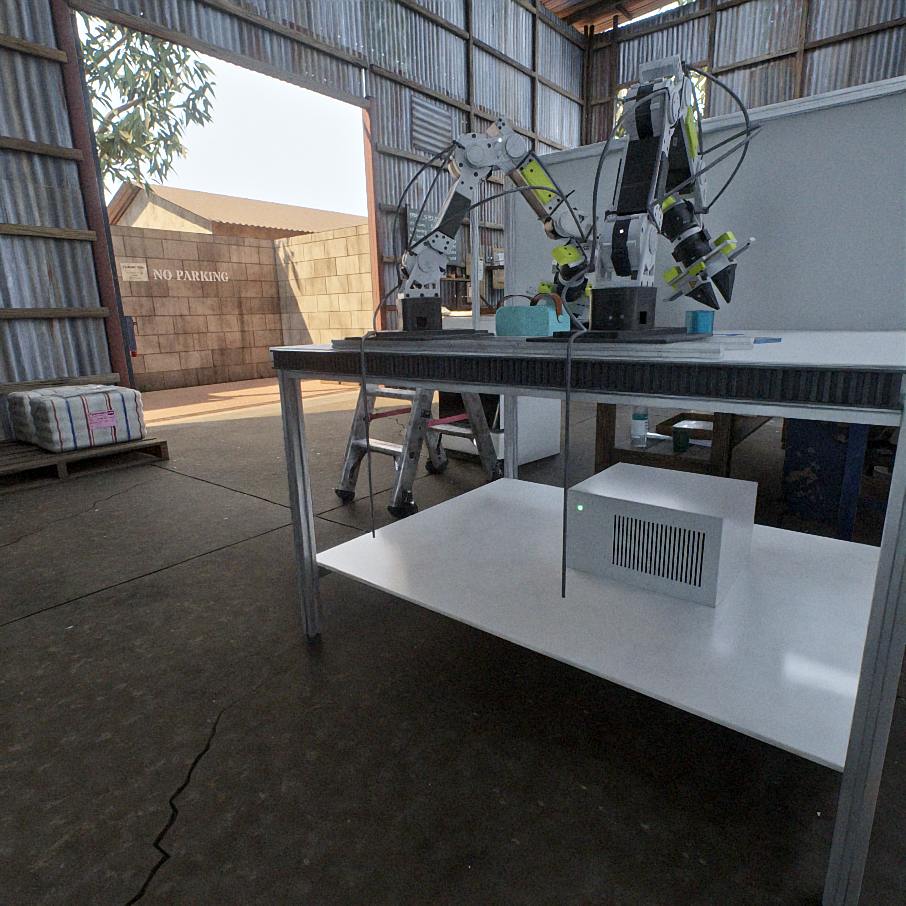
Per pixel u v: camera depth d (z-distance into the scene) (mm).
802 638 1127
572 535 1437
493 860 936
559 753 1159
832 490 2049
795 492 2125
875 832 967
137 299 7086
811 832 971
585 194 1896
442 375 1029
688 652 1091
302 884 905
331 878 913
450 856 945
